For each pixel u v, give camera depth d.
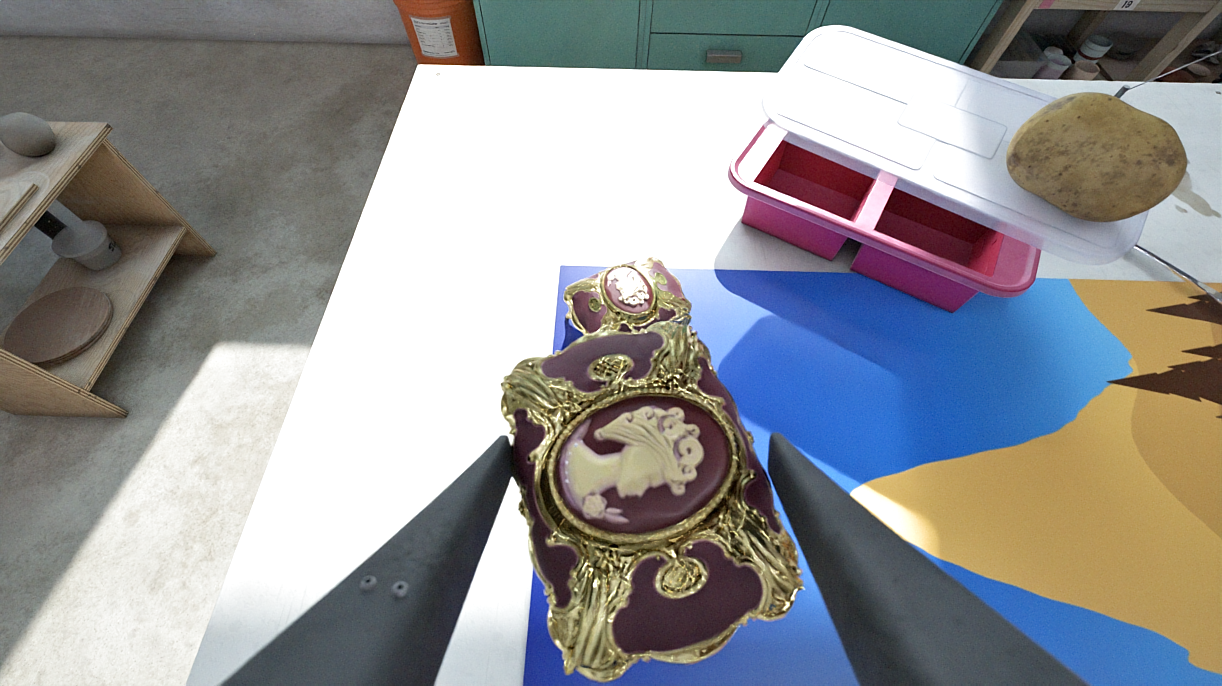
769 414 0.451
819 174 0.596
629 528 0.141
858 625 0.097
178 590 1.085
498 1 1.556
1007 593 0.378
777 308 0.511
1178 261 0.551
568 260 0.545
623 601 0.135
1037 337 0.495
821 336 0.494
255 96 1.987
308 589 0.378
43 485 1.198
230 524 1.155
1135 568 0.387
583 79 0.718
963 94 0.438
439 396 0.461
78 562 1.112
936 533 0.399
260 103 1.964
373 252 0.549
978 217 0.533
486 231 0.566
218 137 1.857
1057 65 1.809
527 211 0.583
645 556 0.139
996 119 0.424
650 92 0.703
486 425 0.447
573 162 0.627
